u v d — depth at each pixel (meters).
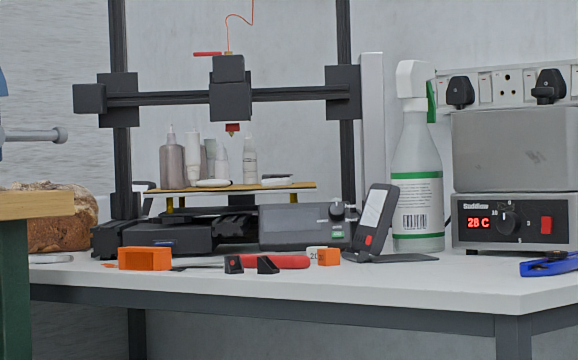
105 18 2.434
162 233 1.706
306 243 1.648
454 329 1.235
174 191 1.749
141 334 2.425
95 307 2.409
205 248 1.705
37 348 2.308
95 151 2.412
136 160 2.478
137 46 2.462
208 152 1.919
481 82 1.914
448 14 1.995
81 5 2.391
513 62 1.923
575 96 1.818
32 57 2.305
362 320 1.307
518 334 1.190
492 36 1.945
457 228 1.602
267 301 1.392
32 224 1.856
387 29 2.072
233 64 1.789
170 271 1.518
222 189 1.719
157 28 2.423
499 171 1.559
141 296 1.525
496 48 1.941
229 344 2.335
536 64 1.856
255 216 1.870
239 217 1.821
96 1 2.418
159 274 1.485
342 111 1.860
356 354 2.142
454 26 1.989
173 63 2.399
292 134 2.214
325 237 1.650
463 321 1.227
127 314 2.469
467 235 1.591
